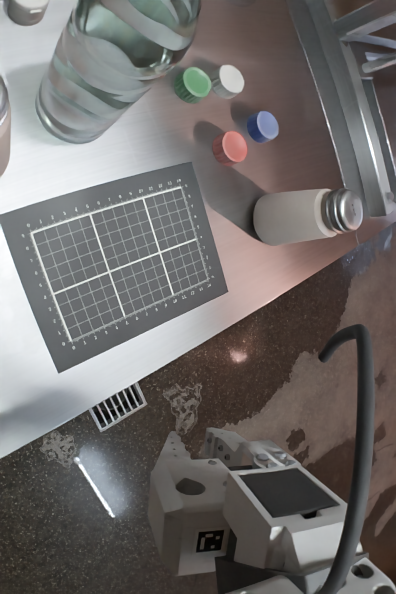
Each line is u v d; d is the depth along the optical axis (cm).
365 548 247.4
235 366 152.4
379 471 238.3
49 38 25.1
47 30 24.9
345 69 42.3
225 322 36.9
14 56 23.9
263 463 15.5
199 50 33.0
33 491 109.0
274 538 9.1
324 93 43.7
